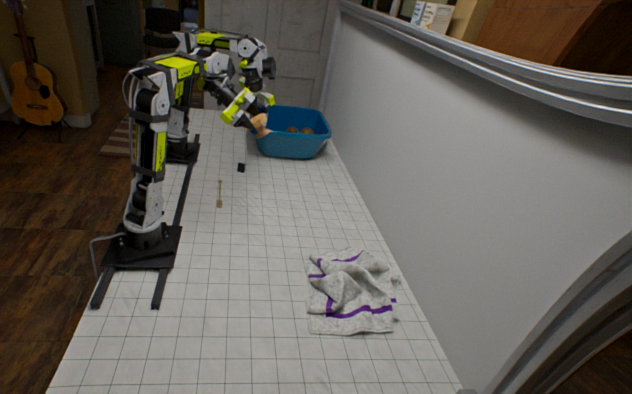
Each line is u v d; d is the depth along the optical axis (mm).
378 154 1333
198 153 1569
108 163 2971
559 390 1745
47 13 2969
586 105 546
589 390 1781
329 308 918
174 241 1066
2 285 1839
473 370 785
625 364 1945
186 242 1109
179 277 986
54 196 2507
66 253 2070
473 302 794
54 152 3014
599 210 558
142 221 959
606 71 1285
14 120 3334
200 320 878
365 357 848
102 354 778
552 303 615
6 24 3005
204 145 1705
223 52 2575
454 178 883
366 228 1290
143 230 964
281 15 2500
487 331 749
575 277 583
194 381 752
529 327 654
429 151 999
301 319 916
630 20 1213
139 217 972
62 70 3199
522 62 687
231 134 1855
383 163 1286
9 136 3147
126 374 747
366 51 1519
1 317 1692
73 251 2089
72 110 3394
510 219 705
